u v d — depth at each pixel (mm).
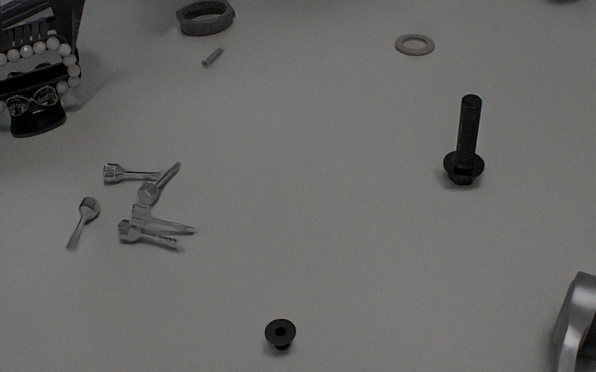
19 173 403
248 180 381
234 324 298
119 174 382
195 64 498
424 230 339
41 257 340
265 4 580
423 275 315
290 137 412
